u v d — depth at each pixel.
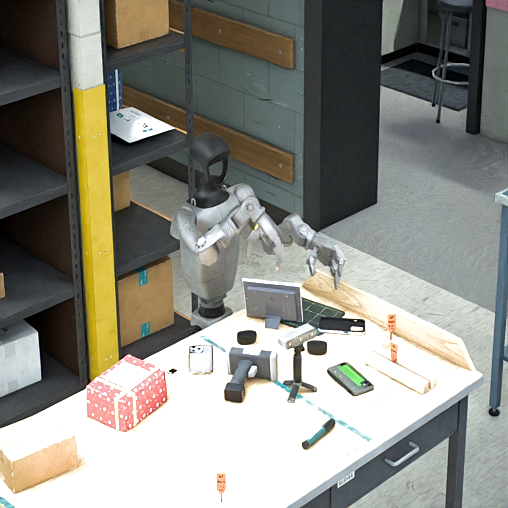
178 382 3.774
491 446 5.092
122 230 5.610
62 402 3.687
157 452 3.462
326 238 4.072
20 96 4.733
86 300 5.214
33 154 5.206
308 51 6.417
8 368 5.211
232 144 6.978
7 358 5.195
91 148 4.956
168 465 3.409
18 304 5.029
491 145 7.890
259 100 6.761
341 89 6.689
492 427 5.208
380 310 4.038
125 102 7.644
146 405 3.600
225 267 4.257
